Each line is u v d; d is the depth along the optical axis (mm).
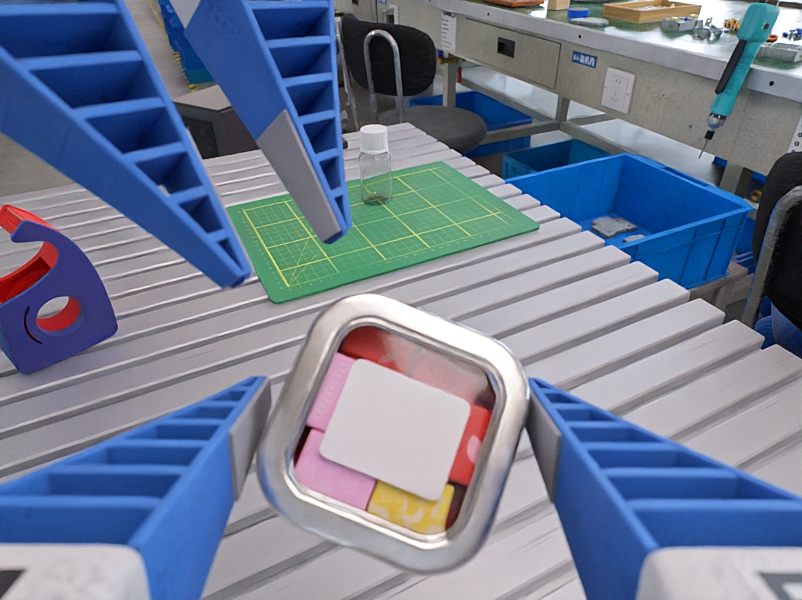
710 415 373
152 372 420
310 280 515
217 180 724
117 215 646
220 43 148
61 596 67
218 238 121
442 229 591
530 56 1535
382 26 1259
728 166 1178
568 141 2412
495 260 542
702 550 75
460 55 1878
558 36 1386
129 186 114
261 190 694
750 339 435
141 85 121
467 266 547
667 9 1365
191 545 93
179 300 503
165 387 417
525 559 292
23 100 105
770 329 663
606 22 1344
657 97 1182
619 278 510
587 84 1363
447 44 1937
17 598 66
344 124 3014
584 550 100
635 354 428
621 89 1256
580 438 117
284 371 417
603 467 107
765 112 979
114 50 122
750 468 350
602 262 534
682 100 1127
